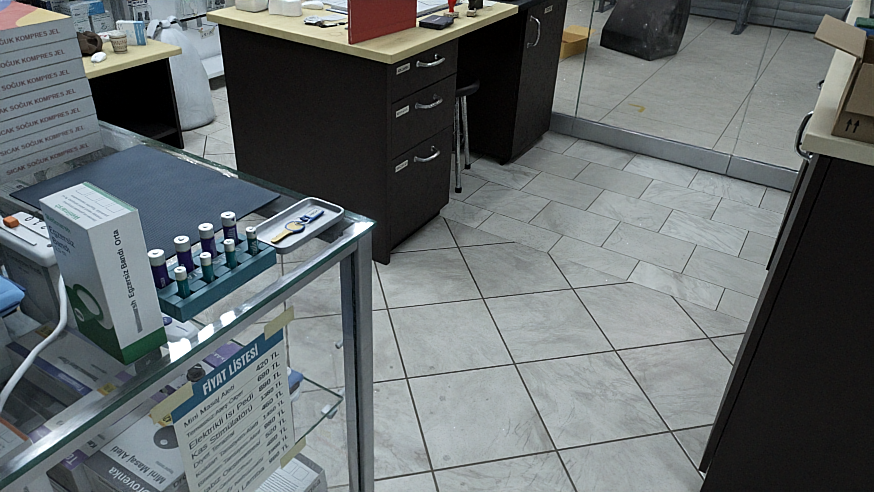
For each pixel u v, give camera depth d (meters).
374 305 2.093
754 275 2.330
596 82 4.122
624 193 2.834
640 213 2.686
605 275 2.292
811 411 1.275
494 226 2.548
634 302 2.164
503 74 2.813
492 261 2.338
